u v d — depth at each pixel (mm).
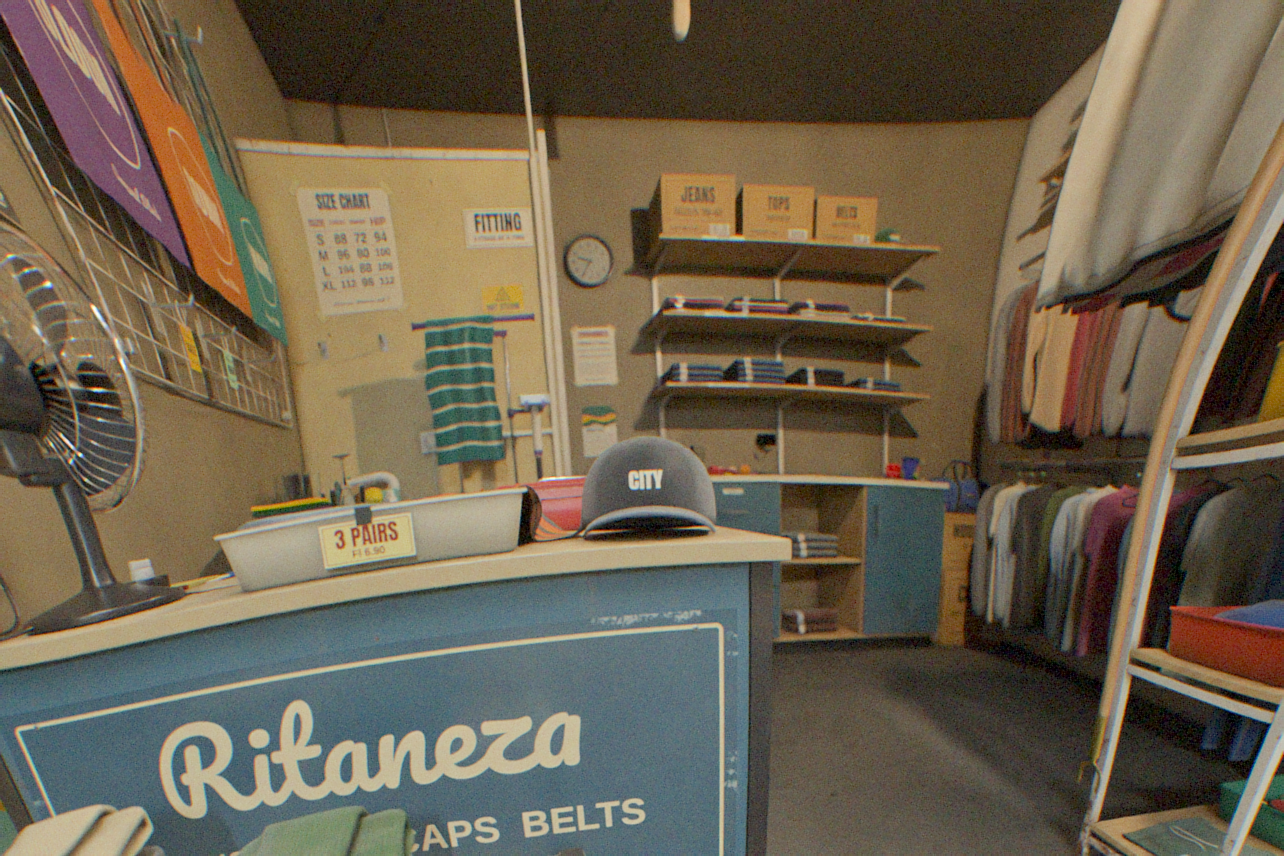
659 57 2224
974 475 3288
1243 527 1879
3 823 763
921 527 3116
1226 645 1063
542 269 2034
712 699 811
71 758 702
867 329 2825
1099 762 1408
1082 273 1230
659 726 818
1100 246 1186
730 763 856
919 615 3348
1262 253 932
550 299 2100
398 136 2421
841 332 2908
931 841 1670
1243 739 1859
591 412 3128
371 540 666
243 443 1666
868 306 3005
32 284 611
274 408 1918
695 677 795
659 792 860
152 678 681
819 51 2266
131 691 682
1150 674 1213
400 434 2259
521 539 930
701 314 2645
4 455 616
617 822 871
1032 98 2630
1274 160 886
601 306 2866
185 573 1336
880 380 2896
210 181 1404
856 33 2221
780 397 3167
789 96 2445
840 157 2675
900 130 2666
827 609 3401
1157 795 1840
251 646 689
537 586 716
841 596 3492
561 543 785
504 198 1917
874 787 1965
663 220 2462
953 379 3241
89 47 1078
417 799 812
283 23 2078
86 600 702
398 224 1907
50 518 889
